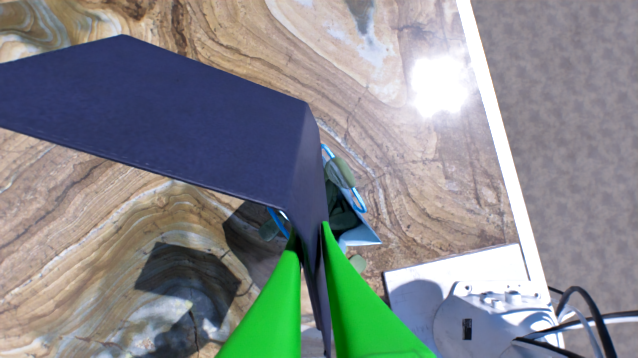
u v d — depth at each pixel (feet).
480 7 4.875
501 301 1.512
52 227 1.670
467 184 1.746
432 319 1.629
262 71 1.791
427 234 1.711
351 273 0.281
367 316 0.220
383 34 1.833
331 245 0.343
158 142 0.278
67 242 1.664
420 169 1.749
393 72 1.808
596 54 4.832
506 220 1.729
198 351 1.618
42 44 1.780
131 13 1.812
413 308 1.633
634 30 4.890
